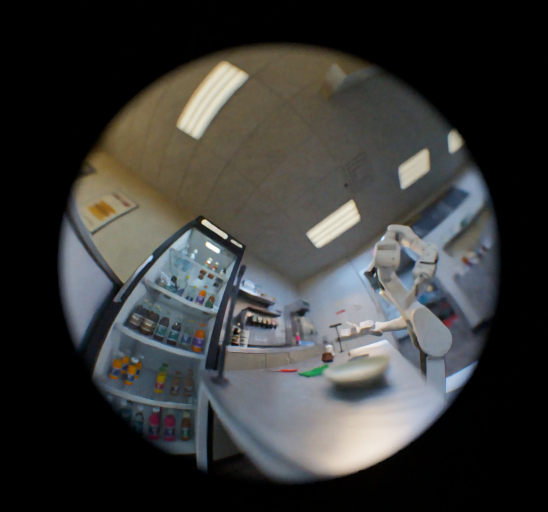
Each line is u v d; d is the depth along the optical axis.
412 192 1.046
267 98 0.428
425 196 0.973
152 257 0.384
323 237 2.055
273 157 1.053
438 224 0.768
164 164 0.767
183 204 1.359
